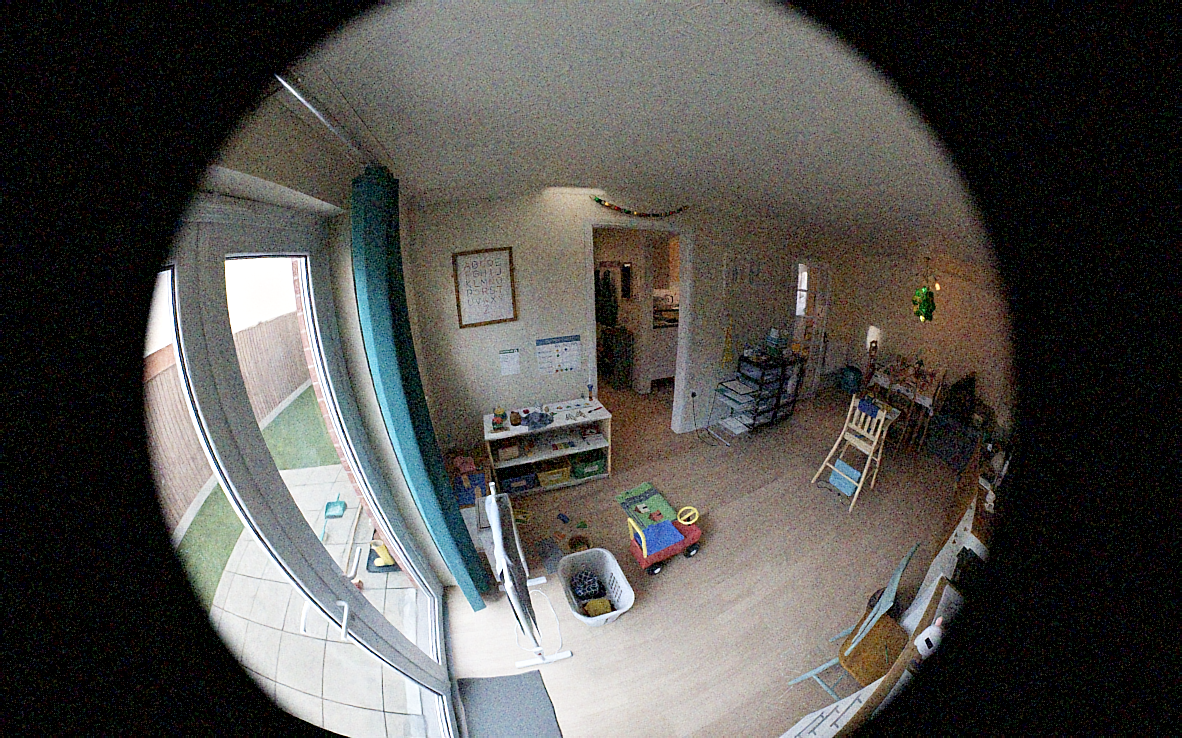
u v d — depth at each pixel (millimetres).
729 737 590
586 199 2087
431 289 1989
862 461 2297
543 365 2478
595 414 2386
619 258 4131
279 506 437
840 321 3715
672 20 291
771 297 3015
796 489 2177
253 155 195
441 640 1157
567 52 466
